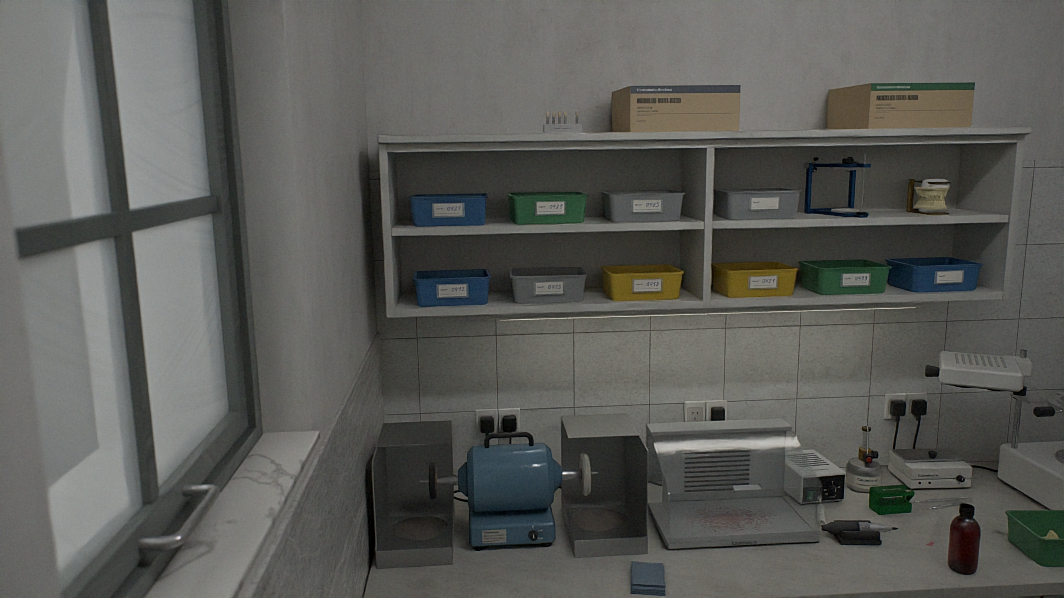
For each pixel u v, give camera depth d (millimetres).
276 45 1077
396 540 1798
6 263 416
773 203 1823
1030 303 2141
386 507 1868
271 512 908
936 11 1991
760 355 2105
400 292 1940
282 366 1155
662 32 1944
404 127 1933
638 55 1949
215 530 867
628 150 1967
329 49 1425
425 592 1590
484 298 1817
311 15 1266
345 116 1590
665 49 1952
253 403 1131
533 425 2087
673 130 1768
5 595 408
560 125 1831
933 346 2141
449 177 1943
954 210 2003
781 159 2003
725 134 1751
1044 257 2121
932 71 2016
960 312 2130
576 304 1813
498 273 1995
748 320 2085
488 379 2055
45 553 446
